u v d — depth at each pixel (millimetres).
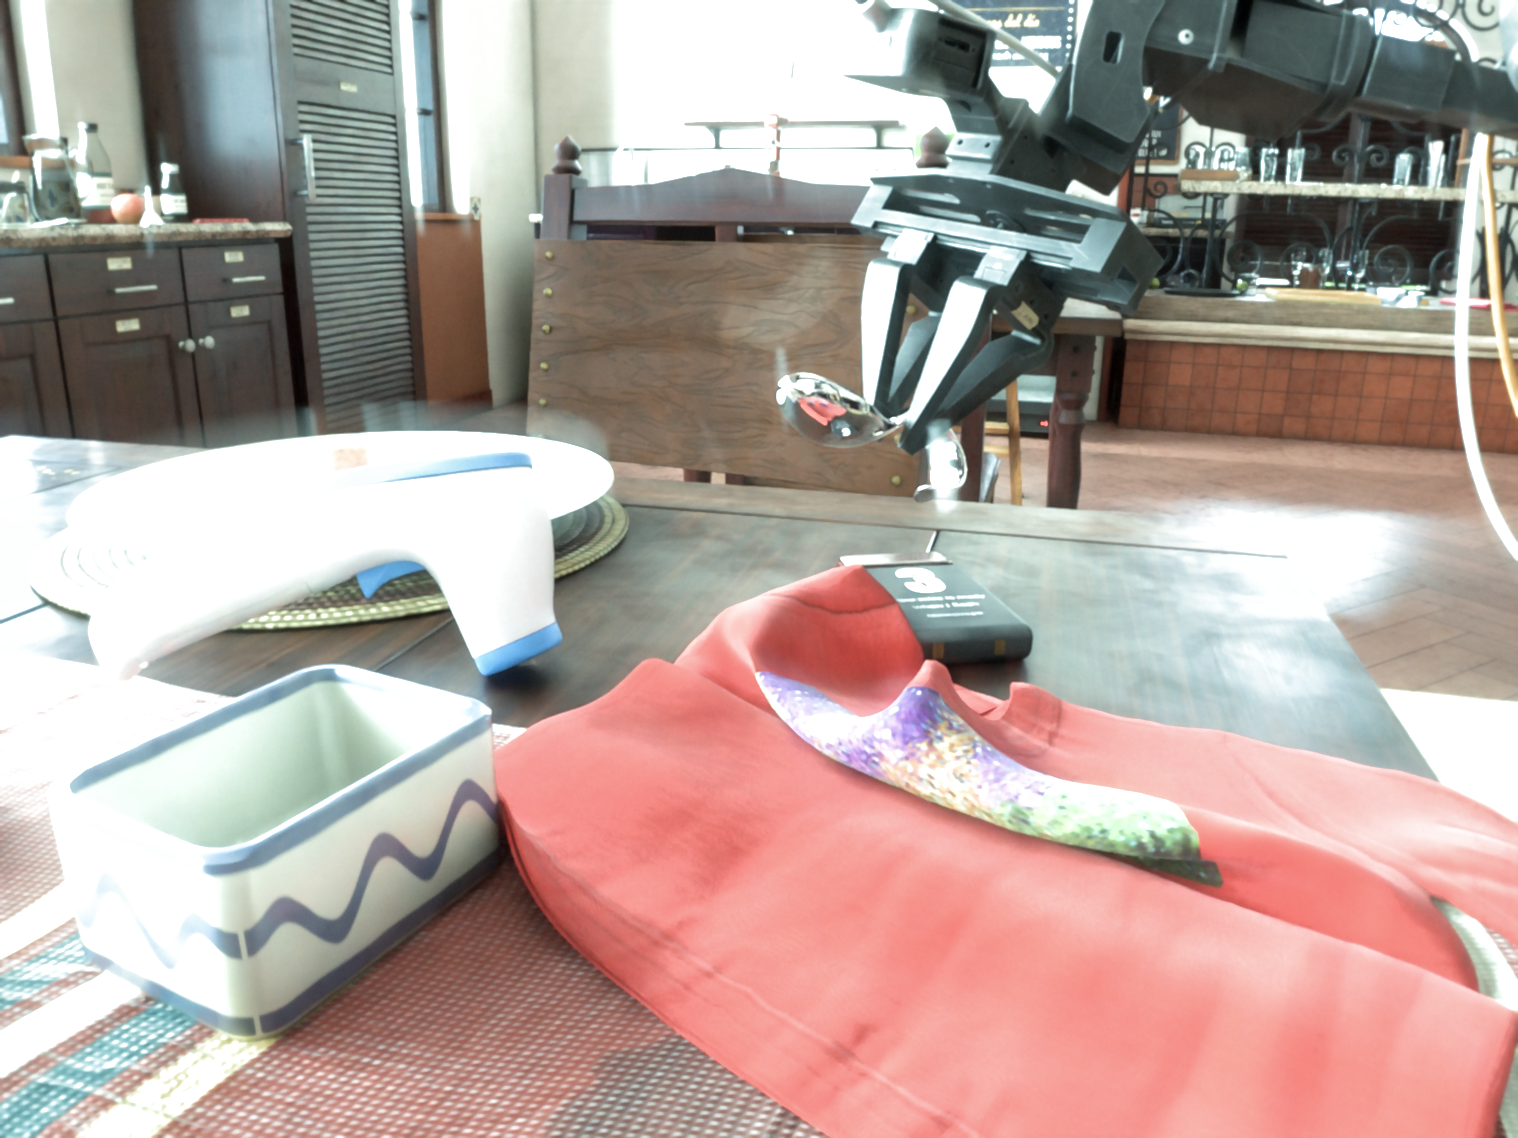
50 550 524
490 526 373
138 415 2622
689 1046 218
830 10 5048
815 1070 209
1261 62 461
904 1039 218
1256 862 255
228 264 2869
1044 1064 211
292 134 3061
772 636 370
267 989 211
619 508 611
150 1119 195
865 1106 200
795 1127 198
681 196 1102
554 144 5565
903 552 551
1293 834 291
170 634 351
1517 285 7184
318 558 364
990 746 300
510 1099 204
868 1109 200
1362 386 4771
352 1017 224
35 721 352
